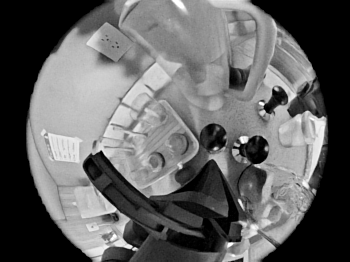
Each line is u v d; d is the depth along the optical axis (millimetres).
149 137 273
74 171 248
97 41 55
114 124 273
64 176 181
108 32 53
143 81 225
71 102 111
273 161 112
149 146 267
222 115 191
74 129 165
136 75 210
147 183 247
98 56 92
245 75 140
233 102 182
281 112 111
